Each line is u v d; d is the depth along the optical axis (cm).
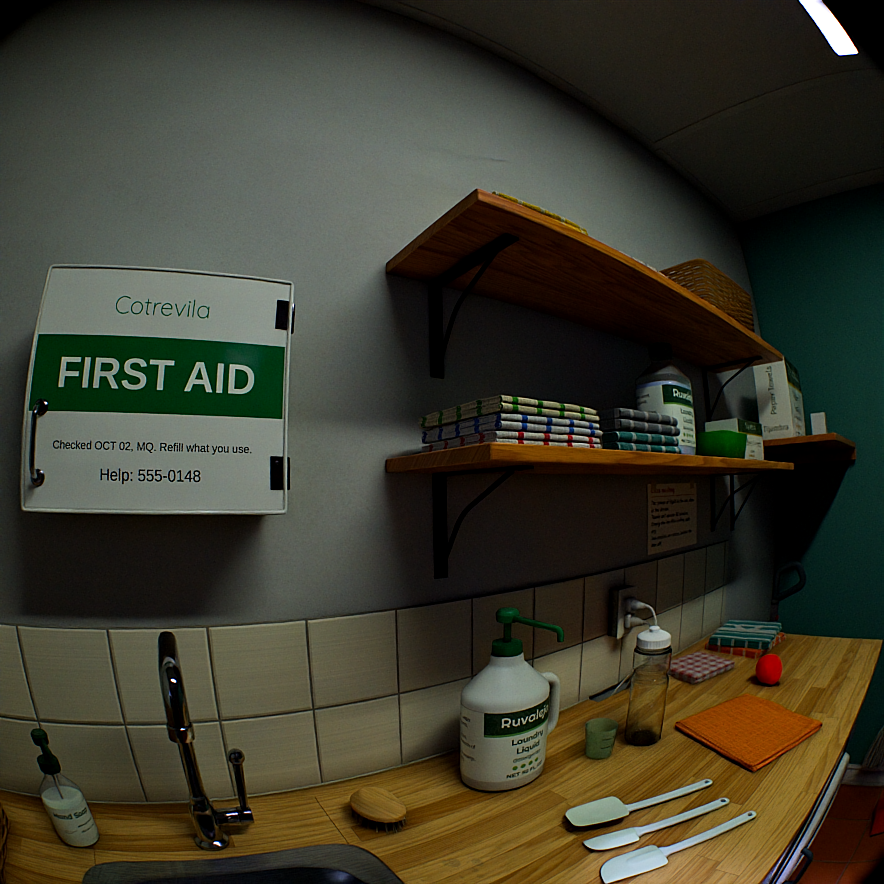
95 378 46.1
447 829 55.0
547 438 64.4
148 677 55.5
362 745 71.3
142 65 54.9
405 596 78.5
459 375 86.9
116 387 47.5
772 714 68.9
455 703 81.1
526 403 62.7
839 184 119.7
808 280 151.4
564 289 86.2
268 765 62.8
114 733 51.1
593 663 100.7
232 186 66.3
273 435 57.5
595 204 115.2
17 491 48.4
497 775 64.6
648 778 61.8
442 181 88.3
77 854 32.2
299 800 61.3
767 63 75.0
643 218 128.6
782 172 129.4
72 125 49.5
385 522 77.6
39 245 49.4
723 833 41.2
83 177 52.4
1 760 38.5
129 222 57.5
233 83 65.3
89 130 51.6
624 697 97.3
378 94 81.7
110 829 41.4
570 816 53.7
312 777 66.2
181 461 51.4
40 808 38.1
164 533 59.9
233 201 66.5
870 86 51.4
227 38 63.7
